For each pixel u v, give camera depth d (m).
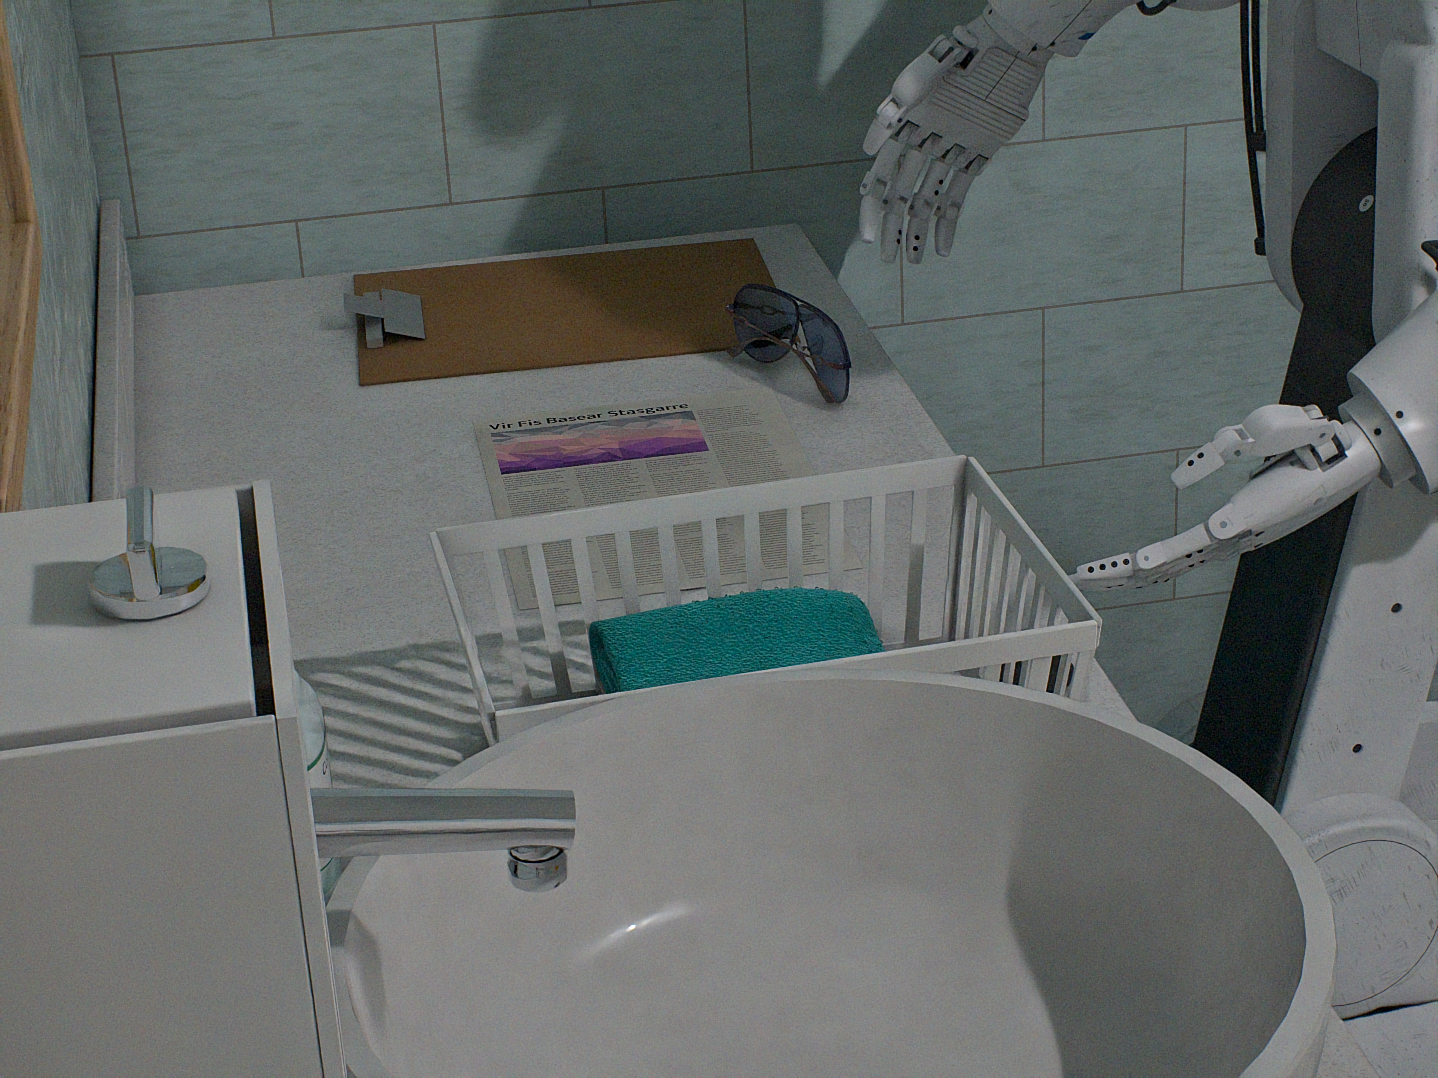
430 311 2.106
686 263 2.175
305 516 1.788
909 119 1.826
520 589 1.676
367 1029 1.098
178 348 2.070
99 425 1.734
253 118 2.190
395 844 1.032
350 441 1.895
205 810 0.561
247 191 2.214
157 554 0.591
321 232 2.239
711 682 1.266
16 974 0.568
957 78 1.804
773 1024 1.223
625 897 1.266
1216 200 2.380
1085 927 1.239
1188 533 1.504
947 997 1.232
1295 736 1.779
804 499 1.517
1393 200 1.615
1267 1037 1.112
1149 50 2.311
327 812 1.025
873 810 1.280
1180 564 1.543
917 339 2.381
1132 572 1.508
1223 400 2.463
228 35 2.159
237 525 0.636
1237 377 2.456
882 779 1.276
